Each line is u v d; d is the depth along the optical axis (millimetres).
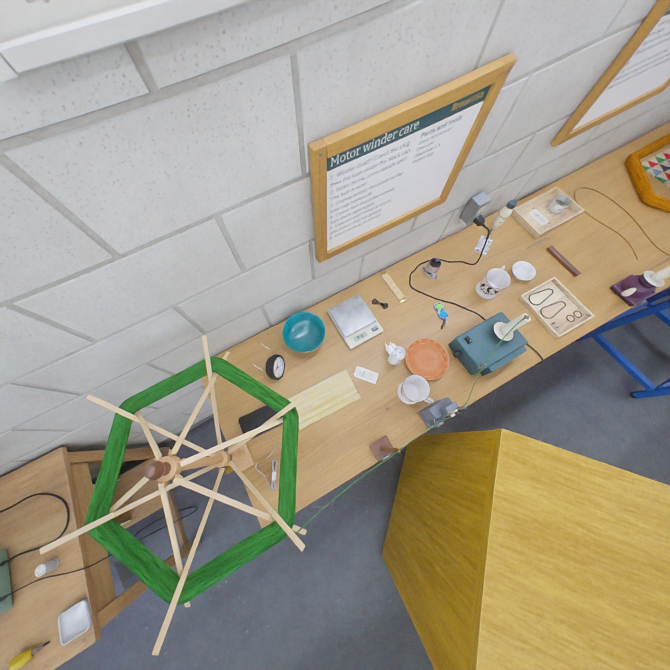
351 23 417
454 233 1242
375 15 425
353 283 1161
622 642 660
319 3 380
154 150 422
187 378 702
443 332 1085
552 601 685
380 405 1001
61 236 460
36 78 319
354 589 1507
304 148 542
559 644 661
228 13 346
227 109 424
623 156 1344
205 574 561
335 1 387
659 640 659
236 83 404
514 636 667
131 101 369
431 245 1220
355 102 513
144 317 712
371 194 727
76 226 459
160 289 659
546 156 1067
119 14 298
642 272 1142
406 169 713
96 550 1027
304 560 1556
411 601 1046
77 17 292
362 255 1007
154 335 794
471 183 956
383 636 1443
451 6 467
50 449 1068
